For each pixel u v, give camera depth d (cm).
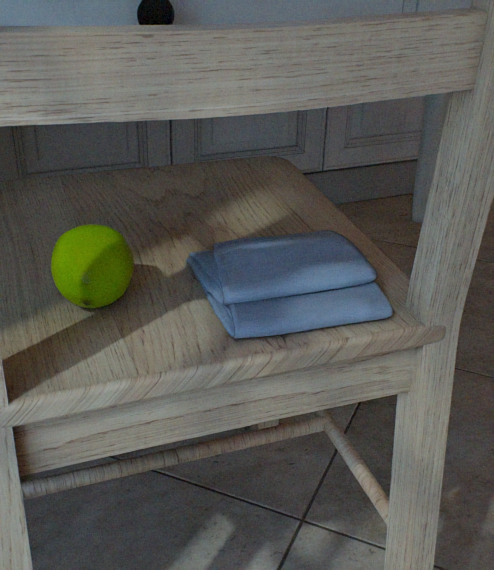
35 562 98.9
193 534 103.5
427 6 82.2
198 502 108.5
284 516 106.7
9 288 67.9
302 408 65.1
